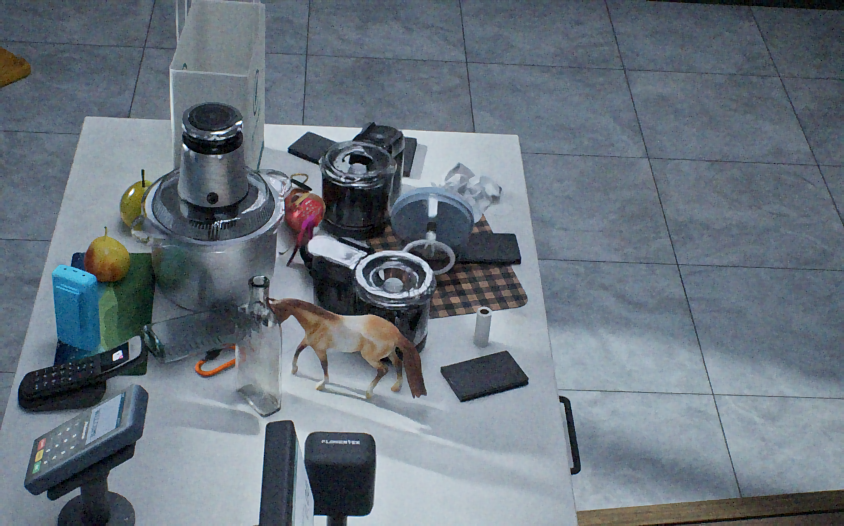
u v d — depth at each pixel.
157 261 2.204
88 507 1.858
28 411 2.042
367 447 1.778
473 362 2.171
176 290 2.202
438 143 2.643
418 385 2.069
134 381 2.104
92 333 2.115
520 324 2.263
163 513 1.914
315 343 2.059
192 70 2.482
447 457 2.029
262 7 2.439
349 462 1.759
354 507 1.788
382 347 2.039
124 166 2.519
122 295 2.247
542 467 2.027
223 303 2.206
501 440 2.062
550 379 2.169
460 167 2.556
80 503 1.909
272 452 1.497
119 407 1.788
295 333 2.210
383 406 2.100
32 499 1.917
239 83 2.262
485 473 2.010
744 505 3.224
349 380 2.137
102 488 1.845
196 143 2.102
